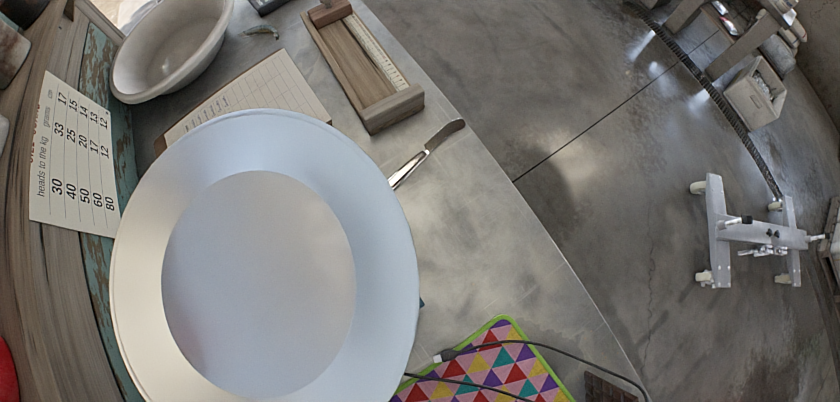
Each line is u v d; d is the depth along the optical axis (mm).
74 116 299
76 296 209
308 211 180
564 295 380
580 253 1197
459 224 409
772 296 1085
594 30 1577
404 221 158
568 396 335
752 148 1374
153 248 166
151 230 167
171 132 448
